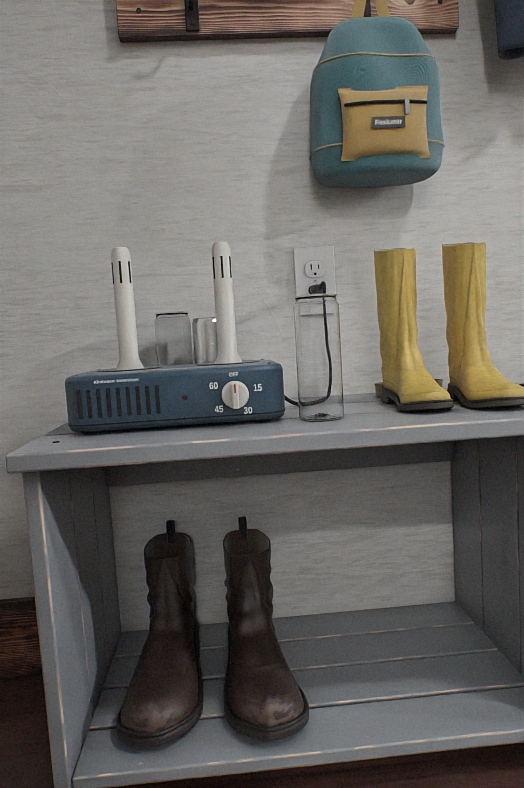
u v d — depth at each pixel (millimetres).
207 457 648
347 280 1015
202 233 991
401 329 822
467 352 806
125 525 1027
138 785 758
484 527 931
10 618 1014
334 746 718
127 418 727
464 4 986
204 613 1052
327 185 957
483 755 774
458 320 825
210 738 746
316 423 719
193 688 792
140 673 801
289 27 950
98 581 894
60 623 692
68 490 764
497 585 898
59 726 680
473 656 894
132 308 816
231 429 712
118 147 968
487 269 1031
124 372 745
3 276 974
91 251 981
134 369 788
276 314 1012
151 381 725
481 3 988
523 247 1032
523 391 727
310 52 976
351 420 726
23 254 973
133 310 818
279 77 976
